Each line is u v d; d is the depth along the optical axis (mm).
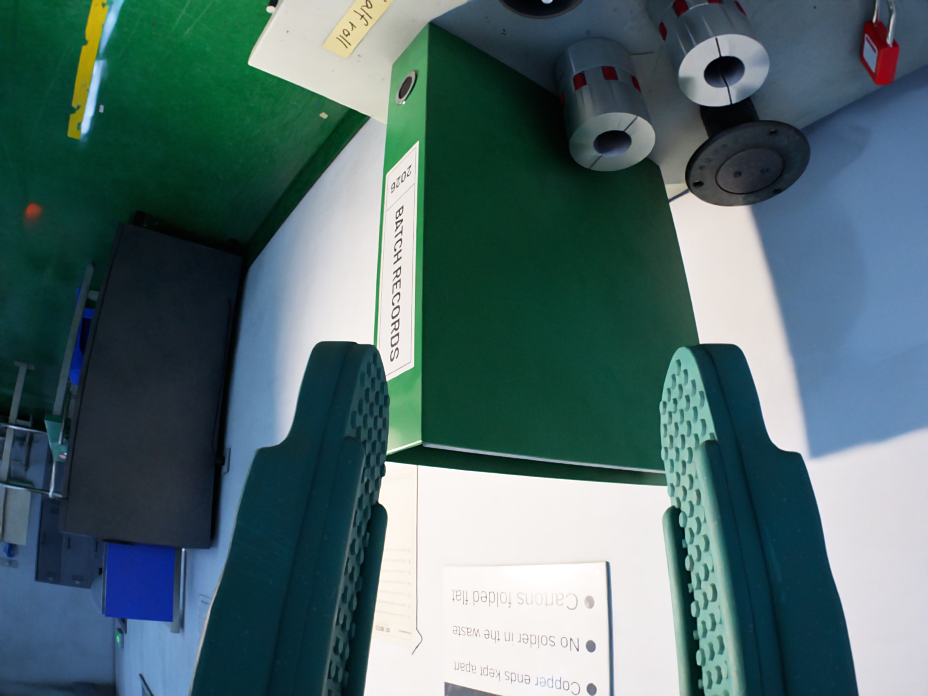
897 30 322
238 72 1402
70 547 4707
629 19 364
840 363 416
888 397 375
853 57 362
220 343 2026
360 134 1479
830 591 59
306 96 1520
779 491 70
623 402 360
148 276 1904
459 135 344
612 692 517
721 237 541
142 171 1756
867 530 364
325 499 76
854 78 384
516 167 370
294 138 1689
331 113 1596
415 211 311
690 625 80
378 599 905
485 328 303
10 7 997
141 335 1830
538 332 329
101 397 1675
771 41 365
